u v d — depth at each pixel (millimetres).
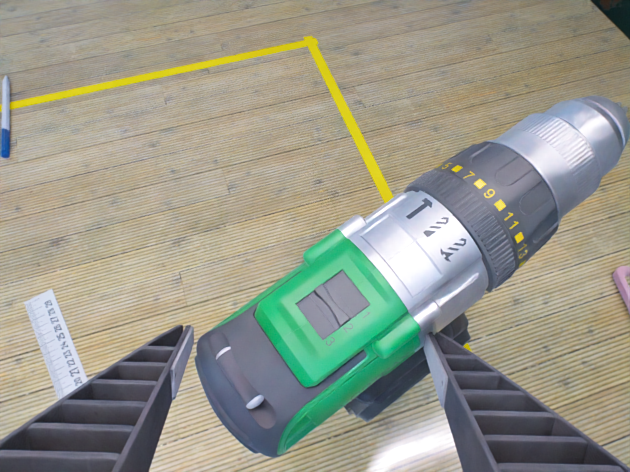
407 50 733
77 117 656
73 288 531
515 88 696
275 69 709
